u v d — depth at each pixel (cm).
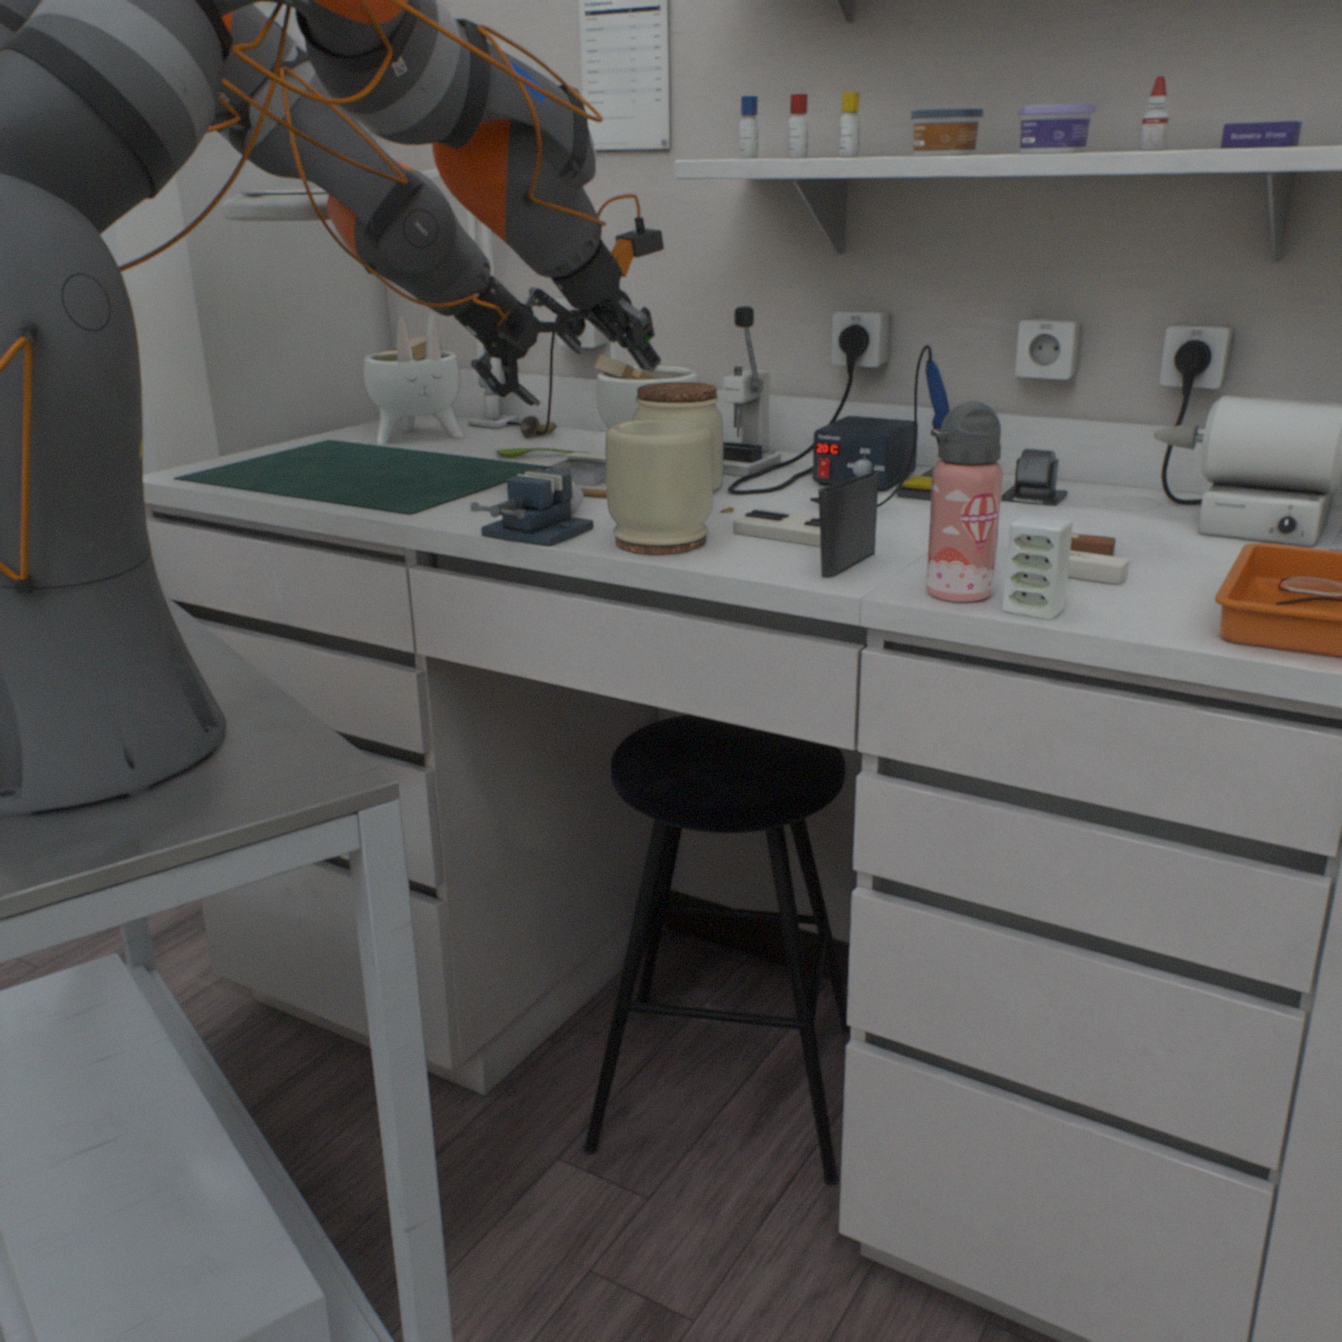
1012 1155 142.7
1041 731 124.7
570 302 156.0
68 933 91.1
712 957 230.7
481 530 152.4
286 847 99.1
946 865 135.0
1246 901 119.9
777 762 174.0
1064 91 161.2
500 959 193.9
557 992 210.3
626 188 195.7
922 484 165.9
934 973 140.1
